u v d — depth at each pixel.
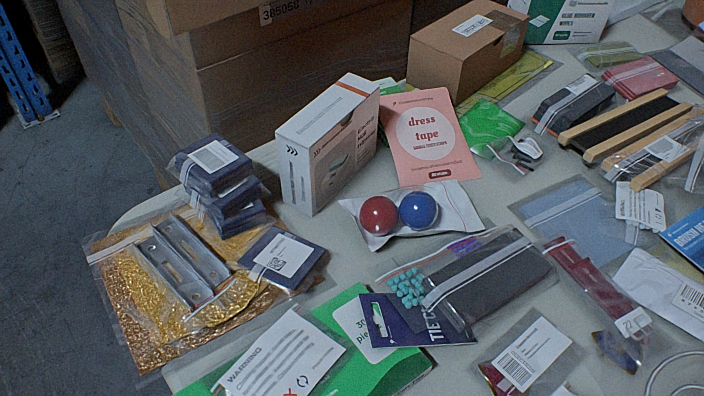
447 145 0.528
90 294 1.264
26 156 1.604
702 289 0.416
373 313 0.393
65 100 1.807
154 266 0.418
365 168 0.525
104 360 1.147
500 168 0.529
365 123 0.486
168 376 0.373
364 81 0.480
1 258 1.331
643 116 0.569
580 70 0.660
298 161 0.434
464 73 0.562
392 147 0.524
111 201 1.479
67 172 1.557
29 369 1.125
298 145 0.420
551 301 0.421
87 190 1.507
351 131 0.468
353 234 0.466
